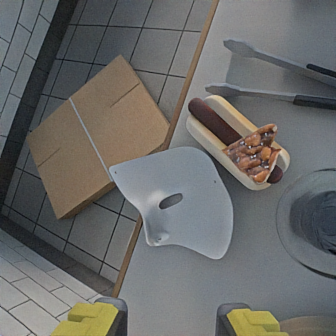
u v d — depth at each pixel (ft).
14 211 5.650
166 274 1.102
